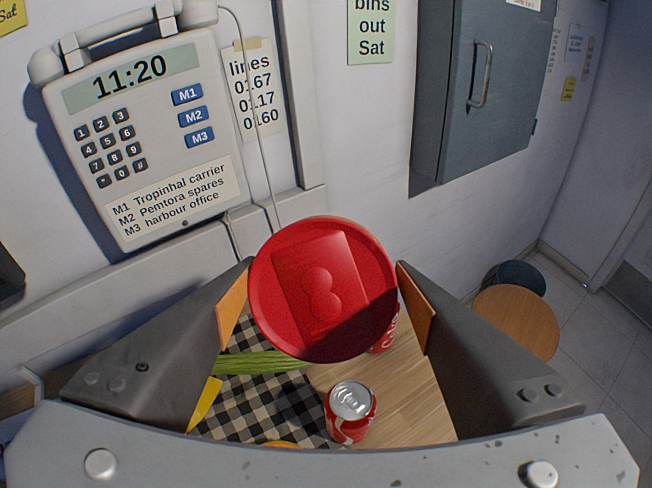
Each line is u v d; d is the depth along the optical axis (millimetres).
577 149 1314
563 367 1200
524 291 865
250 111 428
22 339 363
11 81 213
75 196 348
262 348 500
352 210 676
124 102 257
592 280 1471
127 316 511
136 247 358
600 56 958
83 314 421
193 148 330
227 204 400
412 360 466
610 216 1260
